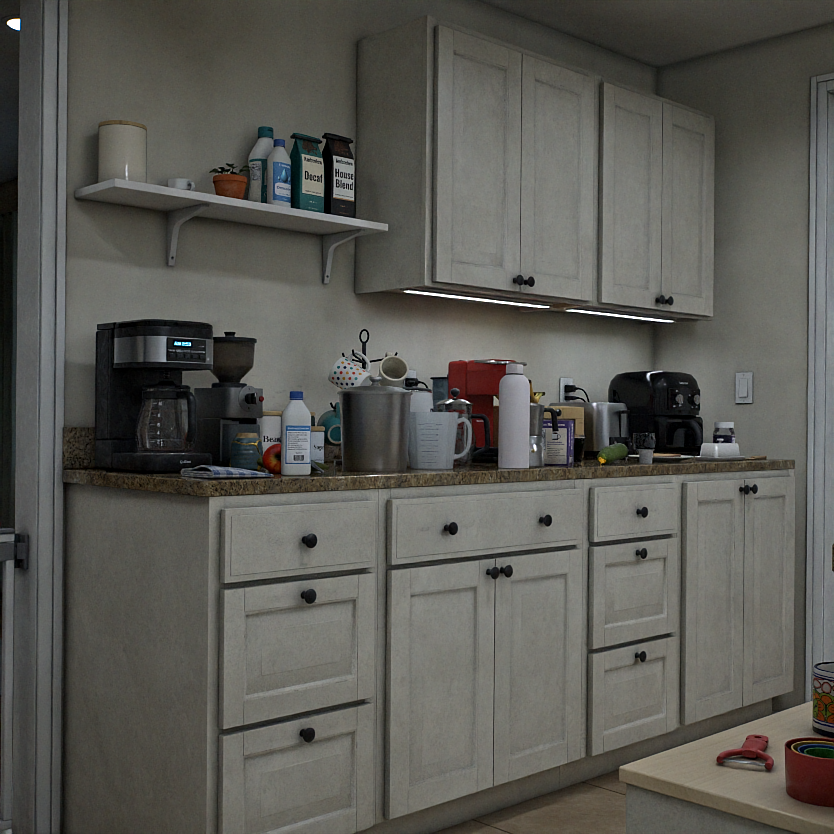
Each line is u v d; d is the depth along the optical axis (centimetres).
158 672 244.3
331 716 249.7
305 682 245.7
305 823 245.2
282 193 301.4
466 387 342.9
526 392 301.8
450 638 275.5
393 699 262.5
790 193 405.4
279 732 240.0
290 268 323.6
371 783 257.9
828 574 396.8
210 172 297.7
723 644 360.8
